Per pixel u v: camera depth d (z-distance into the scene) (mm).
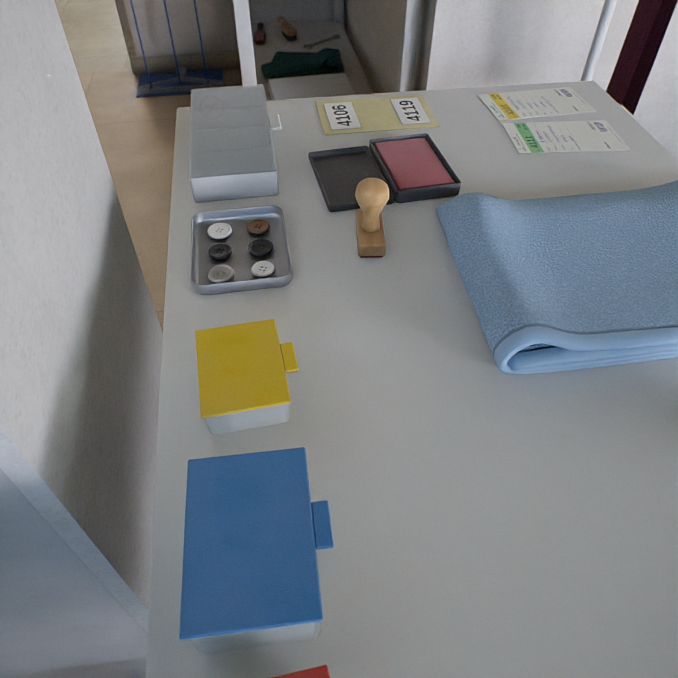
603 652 314
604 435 410
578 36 1582
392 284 516
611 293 478
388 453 399
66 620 550
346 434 409
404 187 596
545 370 445
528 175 640
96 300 518
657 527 363
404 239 559
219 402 392
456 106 750
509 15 1508
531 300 452
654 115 1815
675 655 313
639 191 591
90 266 511
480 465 393
